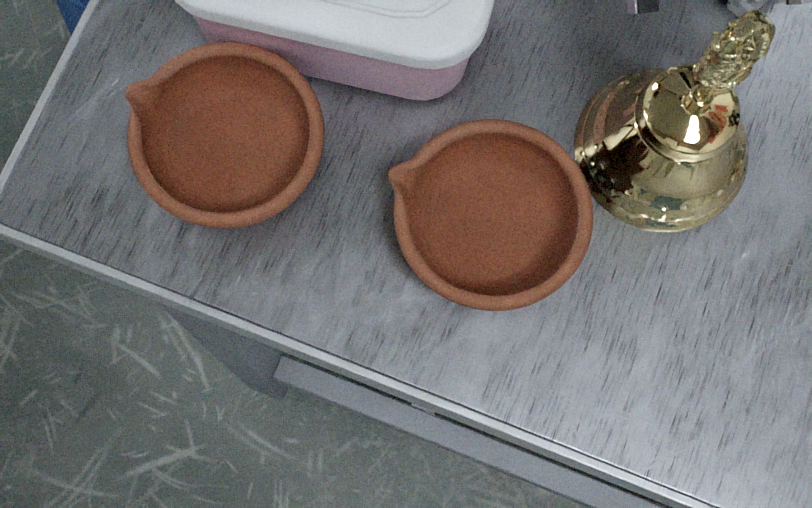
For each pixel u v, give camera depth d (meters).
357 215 0.460
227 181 0.458
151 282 0.453
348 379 1.182
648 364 0.445
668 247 0.457
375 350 0.446
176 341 1.191
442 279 0.422
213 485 1.154
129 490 1.152
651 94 0.421
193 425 1.169
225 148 0.462
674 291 0.452
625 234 0.458
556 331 0.448
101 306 1.200
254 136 0.463
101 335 1.192
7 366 1.184
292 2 0.413
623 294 0.452
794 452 0.437
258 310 0.449
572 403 0.441
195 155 0.460
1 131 1.249
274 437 1.167
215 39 0.454
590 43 0.479
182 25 0.480
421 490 1.154
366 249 0.456
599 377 0.443
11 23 1.282
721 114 0.416
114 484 1.154
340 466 1.160
